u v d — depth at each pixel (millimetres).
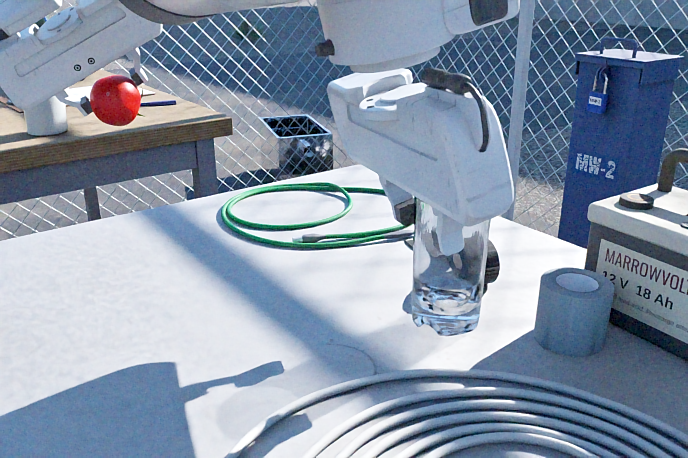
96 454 385
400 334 515
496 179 379
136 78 777
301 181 893
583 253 660
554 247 675
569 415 410
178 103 1441
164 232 720
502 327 523
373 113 430
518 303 561
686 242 450
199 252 668
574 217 1533
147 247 681
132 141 1191
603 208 506
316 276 614
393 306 558
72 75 738
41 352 491
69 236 711
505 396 435
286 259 651
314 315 544
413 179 436
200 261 647
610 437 397
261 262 644
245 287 593
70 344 502
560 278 502
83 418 417
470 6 407
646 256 482
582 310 466
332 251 669
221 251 670
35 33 722
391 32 386
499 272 619
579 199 1509
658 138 1439
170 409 427
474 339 507
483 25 417
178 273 621
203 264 640
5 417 417
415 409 416
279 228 724
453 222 443
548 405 428
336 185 842
